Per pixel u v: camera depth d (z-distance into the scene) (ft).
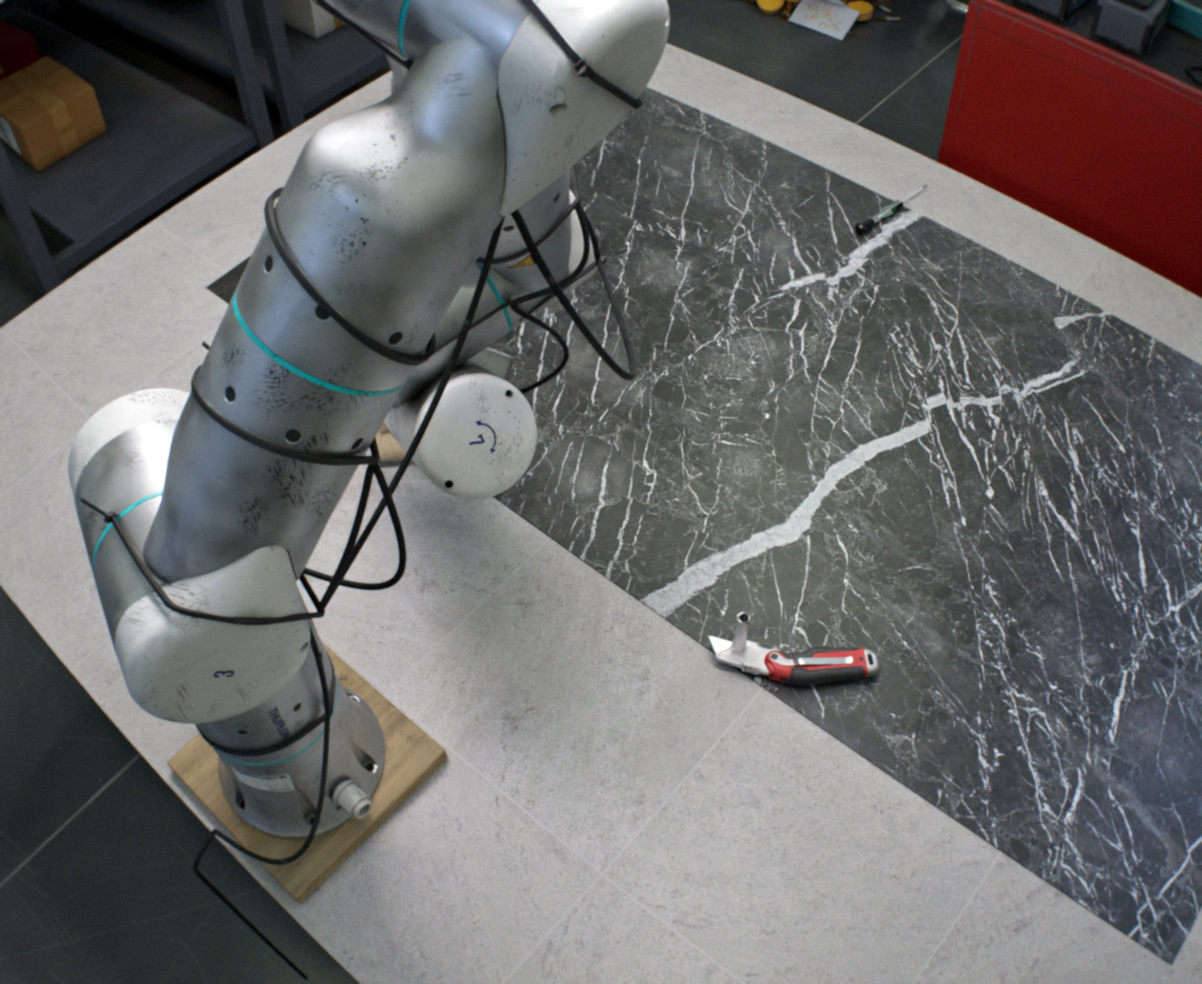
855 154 5.165
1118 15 4.911
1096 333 4.401
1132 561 3.702
